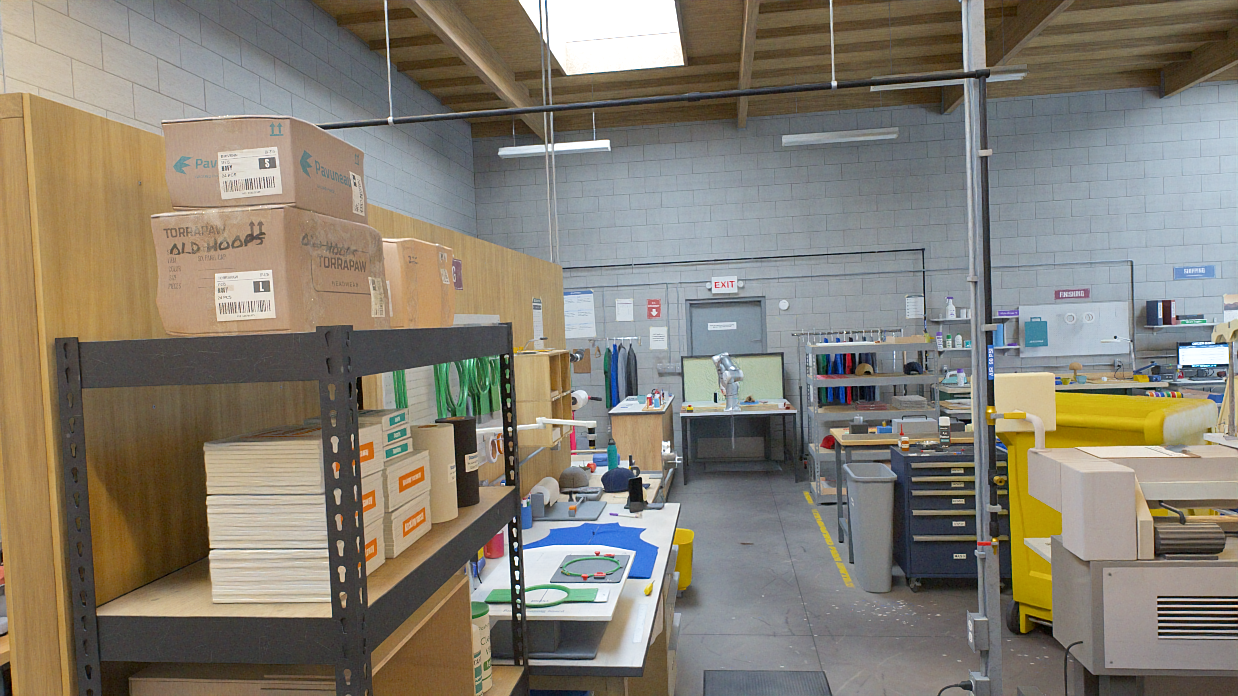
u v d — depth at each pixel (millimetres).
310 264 1278
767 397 9620
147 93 4395
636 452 7586
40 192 1182
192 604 1230
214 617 1169
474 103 9280
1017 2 6905
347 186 1420
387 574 1340
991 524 2497
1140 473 2647
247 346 1145
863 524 5025
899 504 5090
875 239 9586
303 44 6086
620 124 9898
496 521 1839
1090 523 2485
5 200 1180
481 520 1729
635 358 9928
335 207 1370
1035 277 9362
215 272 1230
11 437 1194
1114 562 2480
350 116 6823
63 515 1201
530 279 4182
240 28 5284
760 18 7020
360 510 1162
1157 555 2519
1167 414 3561
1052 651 4082
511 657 2129
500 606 2194
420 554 1452
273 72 5659
